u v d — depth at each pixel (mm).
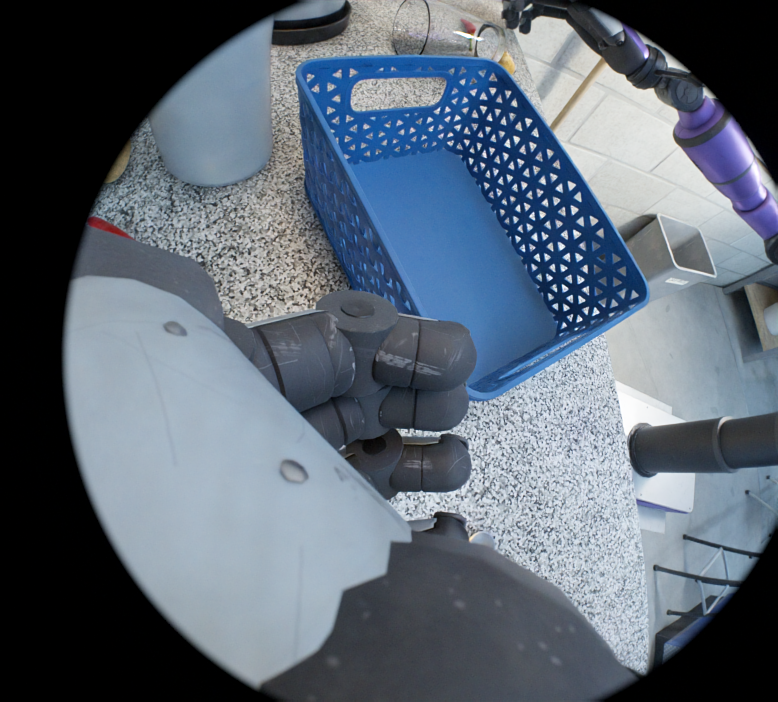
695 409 1759
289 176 302
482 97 435
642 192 1226
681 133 559
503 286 345
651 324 1803
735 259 1815
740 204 611
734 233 1529
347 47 379
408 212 329
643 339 1743
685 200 1277
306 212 298
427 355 98
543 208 313
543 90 806
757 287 2128
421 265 317
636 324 1755
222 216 270
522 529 287
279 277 274
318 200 279
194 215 262
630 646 291
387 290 214
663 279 1386
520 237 351
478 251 346
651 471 1106
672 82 474
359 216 202
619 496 333
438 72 267
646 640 299
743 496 1749
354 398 116
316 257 290
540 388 334
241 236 271
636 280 265
